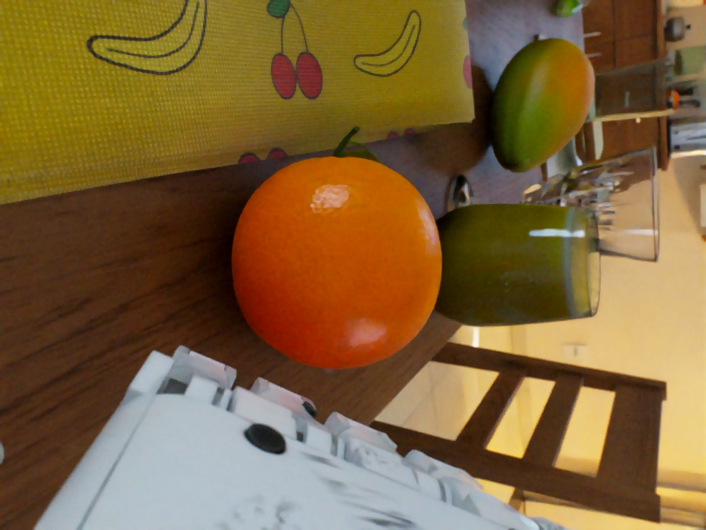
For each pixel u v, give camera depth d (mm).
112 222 188
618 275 3179
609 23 2503
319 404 290
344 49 280
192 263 217
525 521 103
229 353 234
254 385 146
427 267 206
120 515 55
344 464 83
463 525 83
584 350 3354
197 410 78
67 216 174
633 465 836
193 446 68
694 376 3130
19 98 148
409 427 2222
